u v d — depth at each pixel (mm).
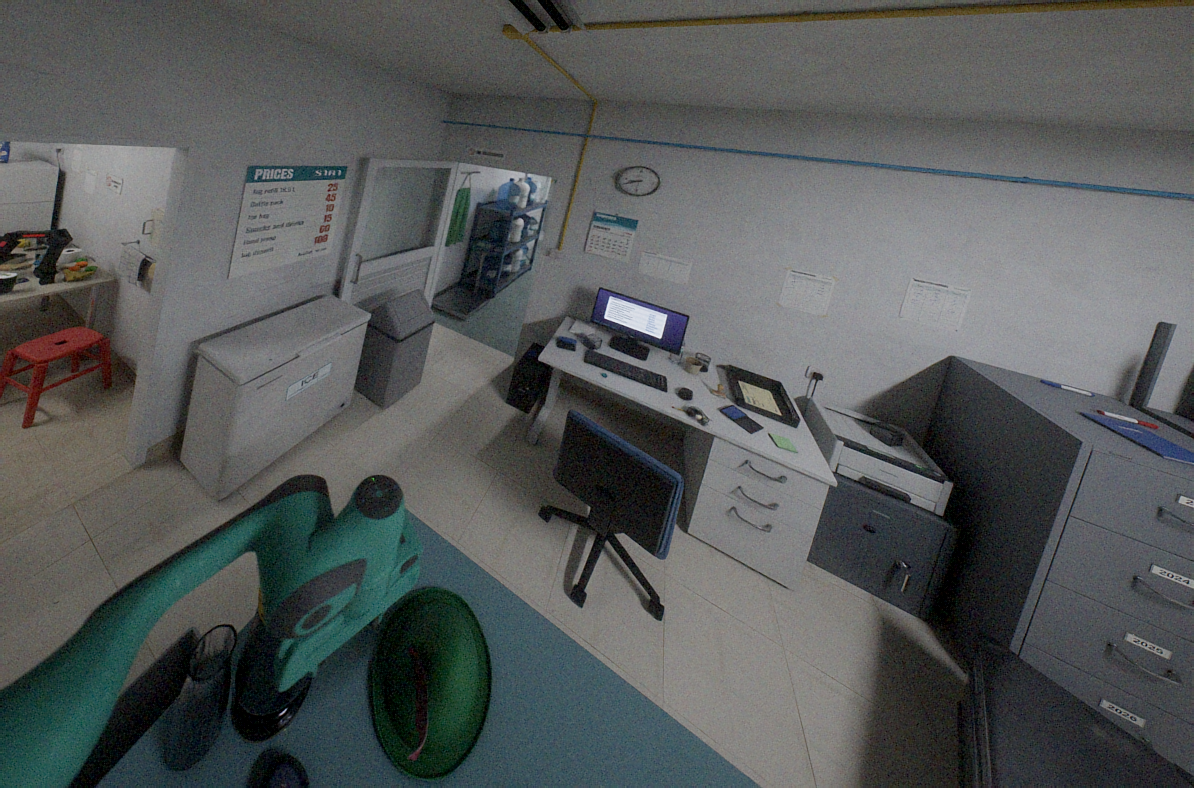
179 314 1677
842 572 1574
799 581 1476
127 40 1317
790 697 1192
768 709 1158
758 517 1549
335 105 2161
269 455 1715
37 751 291
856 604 1484
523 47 1477
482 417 2237
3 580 1230
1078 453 1183
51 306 2808
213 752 580
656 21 1023
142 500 1531
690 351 2242
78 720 310
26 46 1123
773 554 1519
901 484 1526
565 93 2469
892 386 1819
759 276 2097
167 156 2084
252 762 576
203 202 1657
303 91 1961
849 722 1153
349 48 1920
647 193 2384
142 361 1665
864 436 1698
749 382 2038
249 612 1229
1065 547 1186
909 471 1518
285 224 2037
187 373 1768
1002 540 1329
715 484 1627
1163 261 1472
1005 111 1510
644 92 2085
